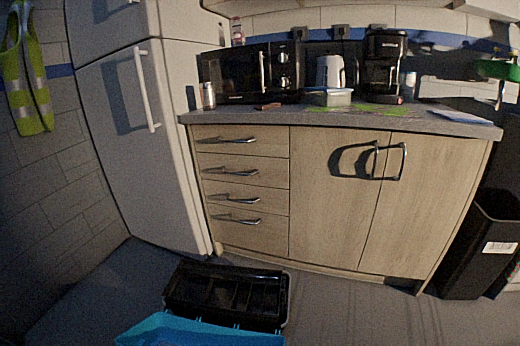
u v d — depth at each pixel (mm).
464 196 590
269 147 810
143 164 998
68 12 762
